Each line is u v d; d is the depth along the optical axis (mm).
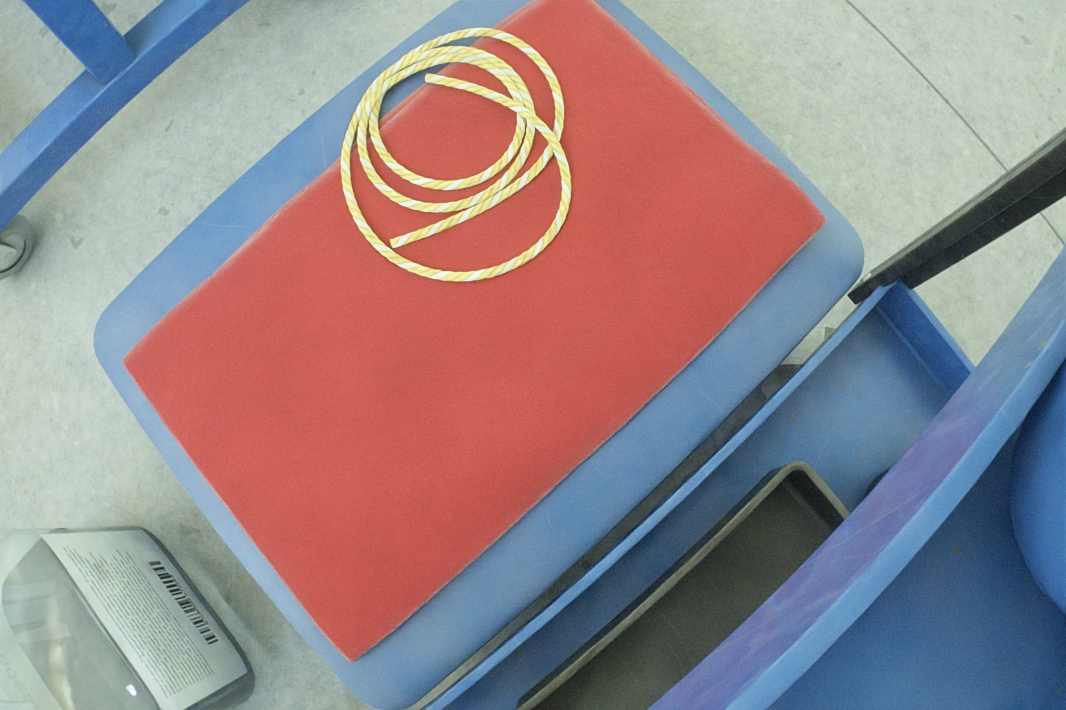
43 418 689
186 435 523
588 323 531
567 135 559
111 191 730
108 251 719
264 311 536
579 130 560
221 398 526
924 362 569
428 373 530
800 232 528
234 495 516
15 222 665
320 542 502
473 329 535
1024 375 163
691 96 562
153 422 528
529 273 541
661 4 761
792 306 541
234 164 733
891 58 752
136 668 464
